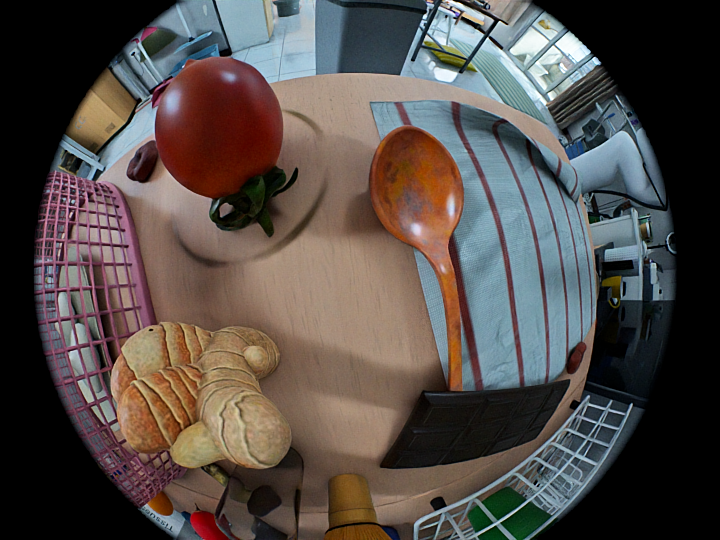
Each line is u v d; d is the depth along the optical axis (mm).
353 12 302
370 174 86
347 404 99
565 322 121
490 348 109
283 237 100
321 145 104
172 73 548
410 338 104
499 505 62
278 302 98
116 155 658
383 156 86
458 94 120
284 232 100
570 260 125
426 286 105
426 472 101
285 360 97
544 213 122
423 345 105
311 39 881
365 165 106
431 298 105
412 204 100
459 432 90
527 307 114
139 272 81
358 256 103
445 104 103
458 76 997
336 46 493
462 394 90
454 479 103
